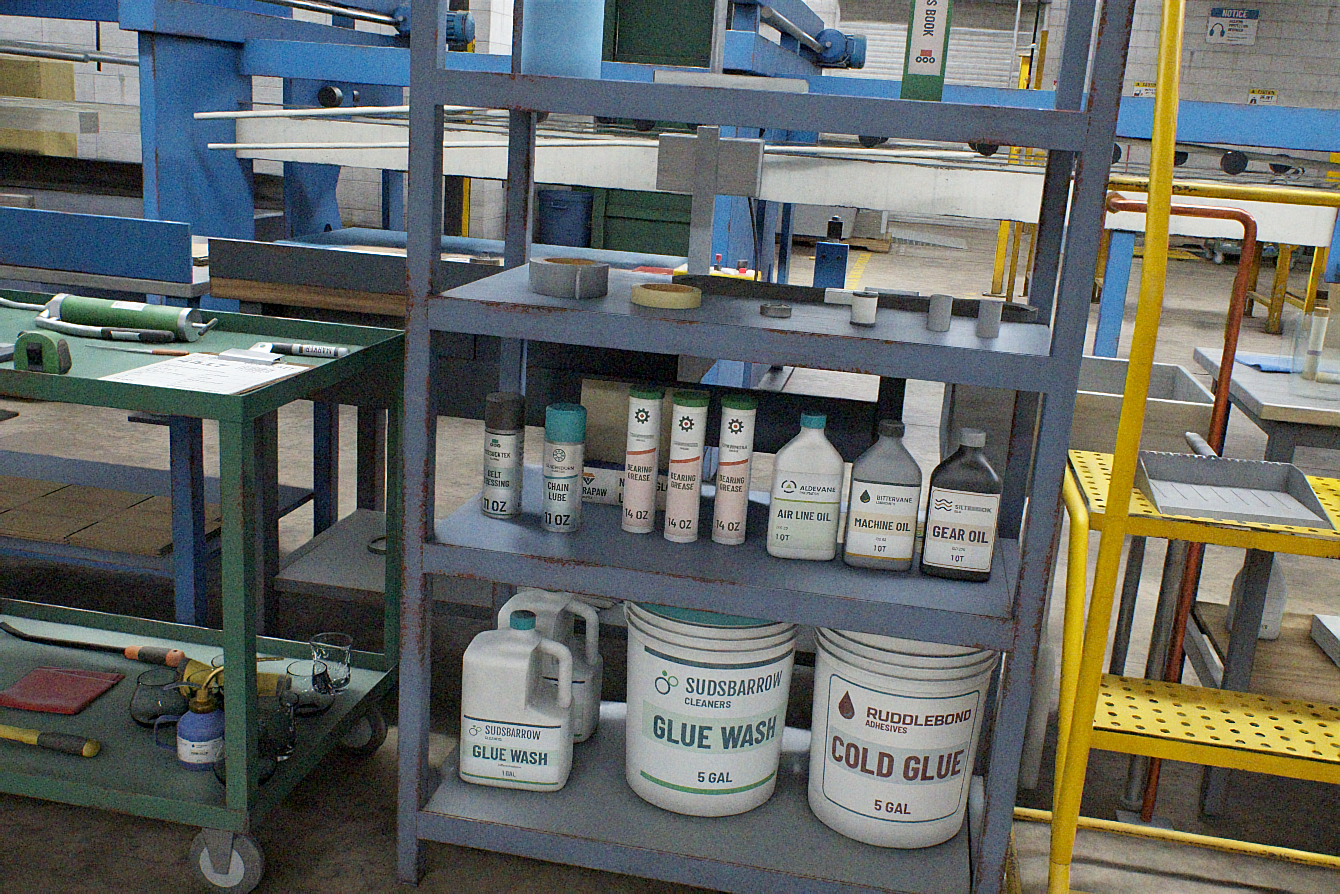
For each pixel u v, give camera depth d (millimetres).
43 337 1987
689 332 1840
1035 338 1901
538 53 1979
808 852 2073
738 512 2076
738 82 1837
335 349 2279
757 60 4224
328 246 5410
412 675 2055
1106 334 4719
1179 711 1820
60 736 2179
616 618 2747
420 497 1980
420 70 1825
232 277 2607
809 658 2647
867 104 1721
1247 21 16302
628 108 1782
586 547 2025
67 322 2360
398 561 2482
